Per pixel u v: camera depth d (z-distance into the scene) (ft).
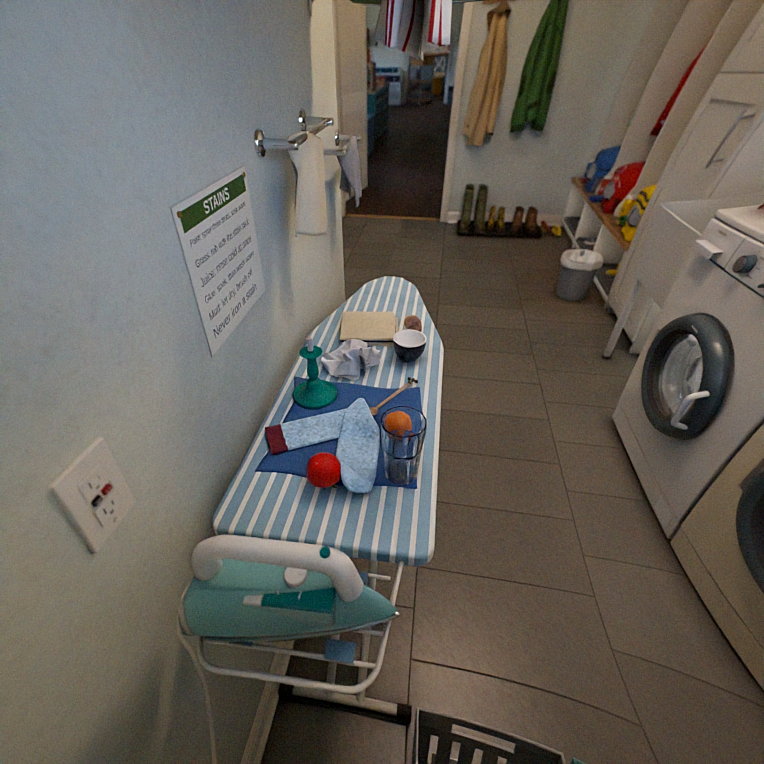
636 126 11.733
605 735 4.262
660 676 4.617
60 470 1.555
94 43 1.641
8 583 1.475
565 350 9.119
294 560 1.858
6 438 1.375
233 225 2.585
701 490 5.116
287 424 3.060
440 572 5.299
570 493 6.236
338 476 2.556
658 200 8.678
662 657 4.732
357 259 12.981
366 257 13.102
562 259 10.549
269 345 3.343
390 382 3.490
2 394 1.348
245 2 2.645
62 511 1.588
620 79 12.975
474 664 4.556
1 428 1.358
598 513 5.982
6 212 1.338
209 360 2.463
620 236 10.056
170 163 1.988
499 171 14.512
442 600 5.040
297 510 2.530
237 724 3.578
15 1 1.445
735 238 5.105
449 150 14.328
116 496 1.801
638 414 6.544
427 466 2.793
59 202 1.475
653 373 6.081
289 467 2.781
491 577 5.258
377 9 39.443
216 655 2.991
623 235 10.099
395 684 4.416
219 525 2.455
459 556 5.463
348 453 2.807
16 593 1.506
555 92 13.214
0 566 1.439
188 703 2.719
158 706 2.410
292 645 4.655
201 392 2.410
